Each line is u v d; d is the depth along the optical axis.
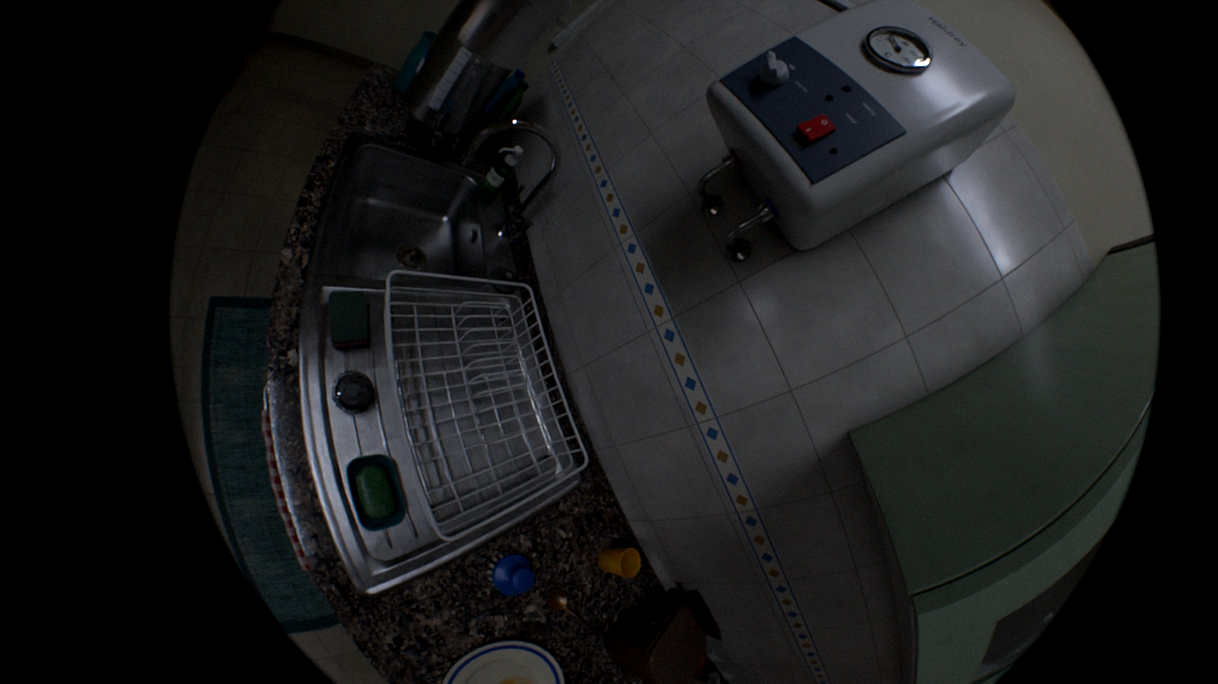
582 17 0.685
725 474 0.422
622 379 0.531
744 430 0.411
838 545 0.314
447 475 0.325
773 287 0.396
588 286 0.581
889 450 0.231
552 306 0.641
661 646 0.277
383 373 0.308
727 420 0.426
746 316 0.416
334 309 0.245
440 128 0.414
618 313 0.538
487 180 0.648
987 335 0.231
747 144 0.244
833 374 0.349
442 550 0.245
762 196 0.342
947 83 0.125
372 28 0.638
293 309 0.191
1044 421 0.086
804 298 0.373
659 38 0.509
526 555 0.347
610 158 0.564
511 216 0.642
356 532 0.158
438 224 0.678
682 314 0.470
